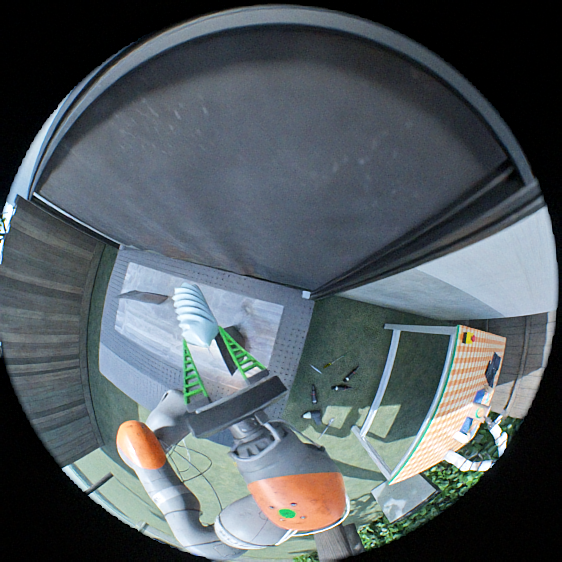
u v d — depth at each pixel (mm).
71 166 85
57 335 773
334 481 106
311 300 697
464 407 434
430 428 442
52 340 670
